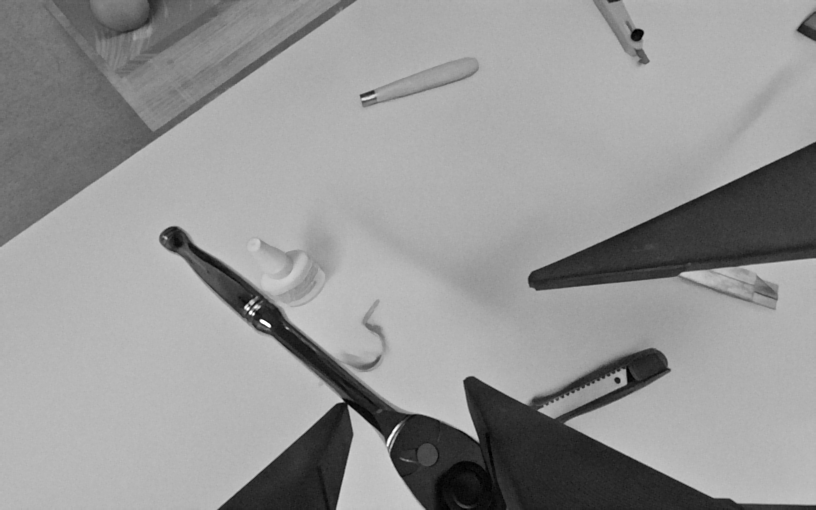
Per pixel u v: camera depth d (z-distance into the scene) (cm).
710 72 45.2
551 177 41.8
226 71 69.5
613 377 34.2
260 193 42.9
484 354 36.2
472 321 37.2
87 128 98.8
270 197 42.7
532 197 41.2
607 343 36.0
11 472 34.9
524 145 43.3
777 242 12.5
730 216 13.1
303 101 46.7
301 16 73.0
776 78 44.5
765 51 45.8
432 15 50.2
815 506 11.9
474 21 49.5
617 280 14.8
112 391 36.7
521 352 36.1
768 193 12.9
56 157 98.4
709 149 42.0
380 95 44.8
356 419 34.9
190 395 36.3
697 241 13.2
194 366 37.1
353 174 43.1
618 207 40.3
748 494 31.6
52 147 96.3
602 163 42.1
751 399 33.9
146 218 42.6
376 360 36.5
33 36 80.1
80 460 34.9
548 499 8.1
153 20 72.0
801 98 43.5
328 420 14.7
